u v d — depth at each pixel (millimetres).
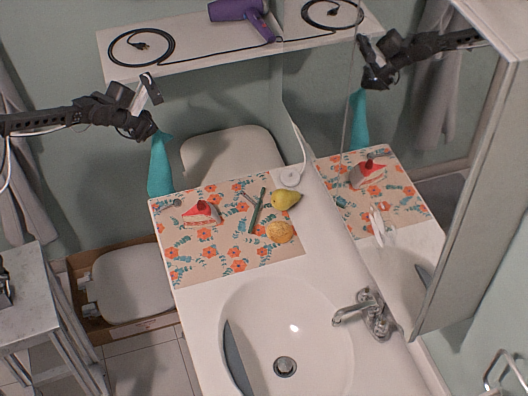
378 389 1496
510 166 843
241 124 2400
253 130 2358
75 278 2611
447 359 1394
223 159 2249
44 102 1962
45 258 1710
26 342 1512
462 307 1164
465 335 1277
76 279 2609
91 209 2431
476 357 1252
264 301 1722
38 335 1511
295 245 1754
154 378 2358
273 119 2366
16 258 1644
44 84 1910
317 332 1698
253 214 1788
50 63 1861
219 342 1549
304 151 1910
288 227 1754
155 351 2432
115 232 2590
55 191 2281
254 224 1791
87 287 2474
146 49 1780
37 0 1678
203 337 1551
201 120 2305
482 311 1181
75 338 2060
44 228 2148
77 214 2420
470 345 1265
